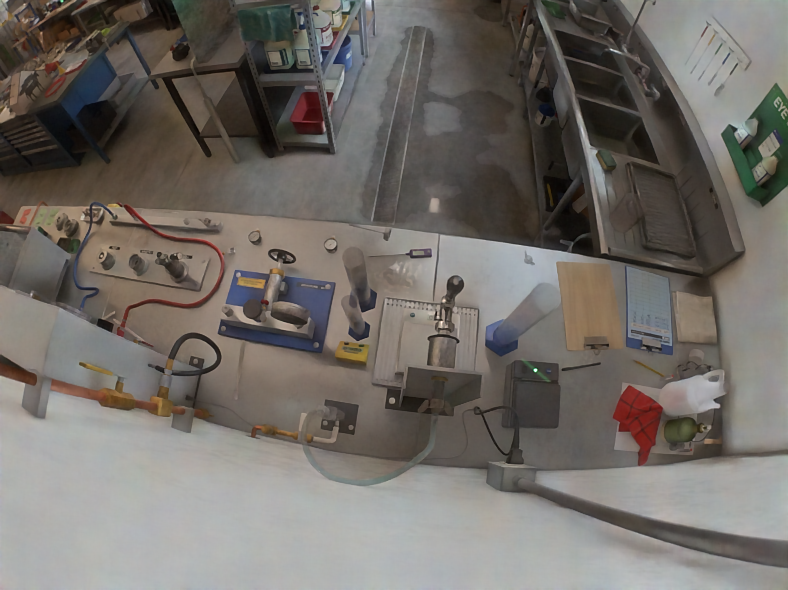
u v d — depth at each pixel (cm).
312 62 177.5
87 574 7.9
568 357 107.3
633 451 94.6
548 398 91.4
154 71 171.0
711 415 96.8
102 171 255.6
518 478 55.2
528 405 90.8
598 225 124.9
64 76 182.2
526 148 255.8
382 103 272.6
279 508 29.7
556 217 190.7
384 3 348.5
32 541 7.4
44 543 7.9
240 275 116.1
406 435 99.2
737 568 10.7
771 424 69.3
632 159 141.1
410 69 292.2
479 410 101.1
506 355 107.9
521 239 225.5
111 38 204.9
